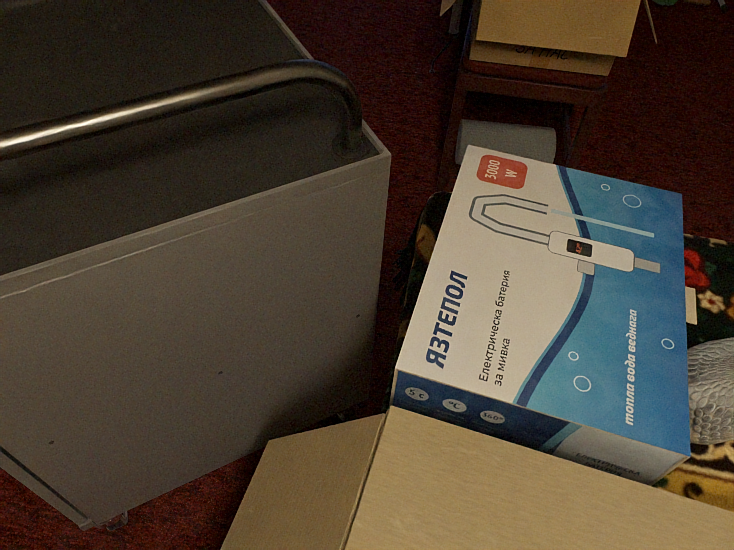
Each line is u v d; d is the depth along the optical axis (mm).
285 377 1000
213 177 683
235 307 787
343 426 473
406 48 2388
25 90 774
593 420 435
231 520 1226
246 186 676
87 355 715
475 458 413
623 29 1335
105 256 613
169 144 717
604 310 498
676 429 433
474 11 1565
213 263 701
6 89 774
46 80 789
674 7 2689
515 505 394
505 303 499
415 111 2127
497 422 472
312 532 415
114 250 613
